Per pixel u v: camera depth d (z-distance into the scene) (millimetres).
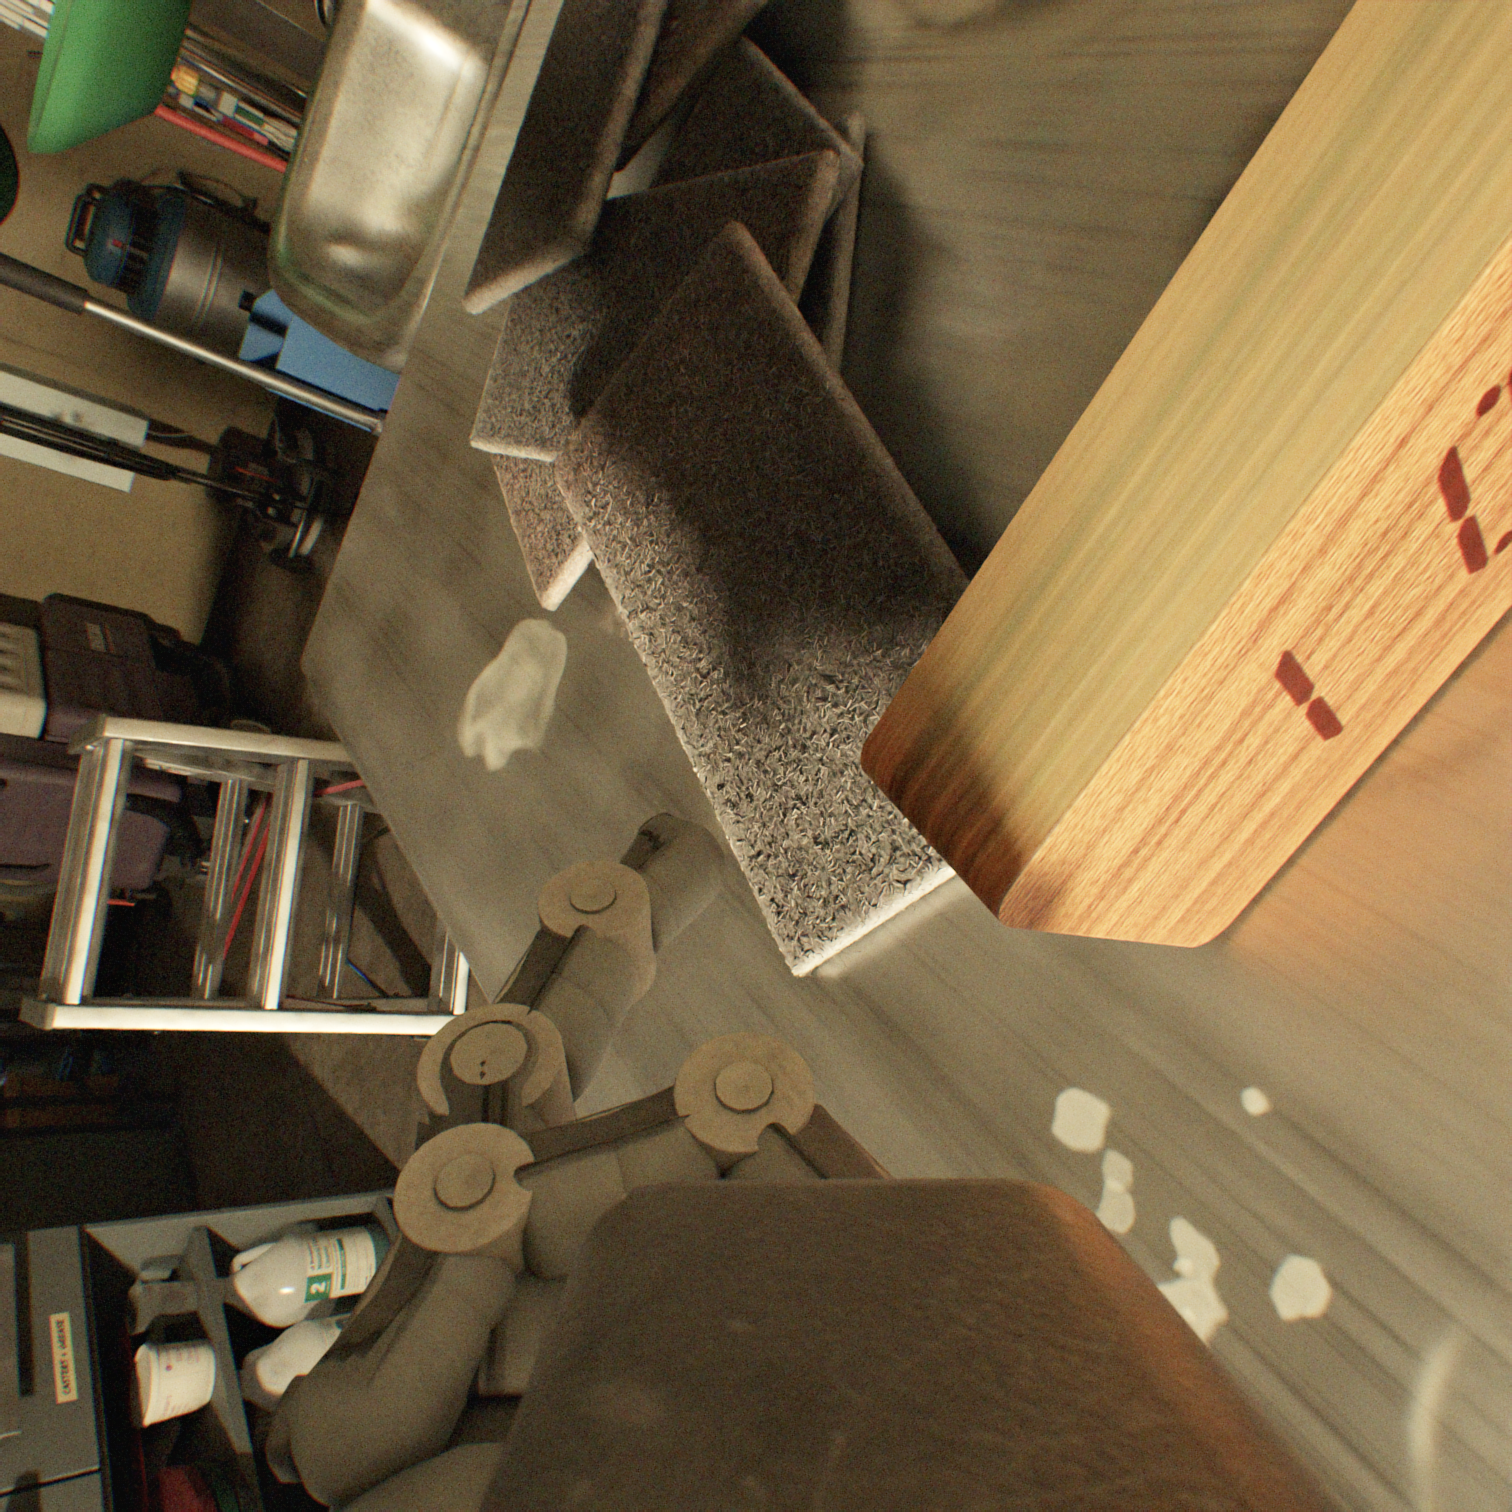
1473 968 139
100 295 3152
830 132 249
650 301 279
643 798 284
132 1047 3835
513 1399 93
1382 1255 141
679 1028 257
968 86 238
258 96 980
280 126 2153
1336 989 151
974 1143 190
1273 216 111
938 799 130
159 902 3808
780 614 222
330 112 767
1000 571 129
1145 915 144
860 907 210
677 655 243
